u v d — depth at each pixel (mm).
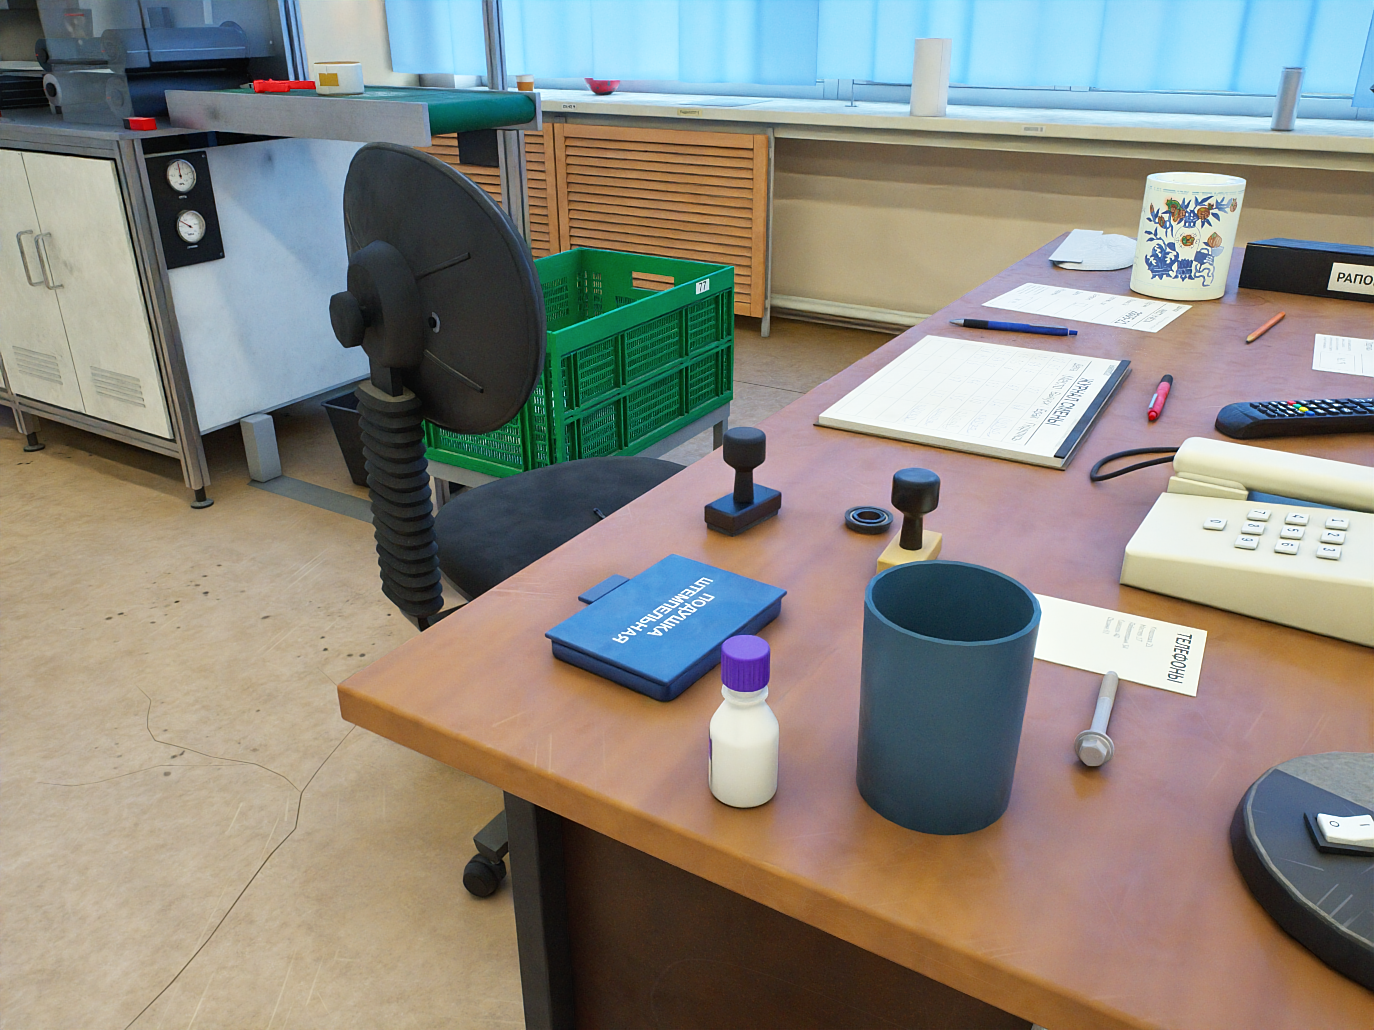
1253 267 1414
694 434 2281
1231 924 440
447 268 1075
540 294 1051
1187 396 1034
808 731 559
